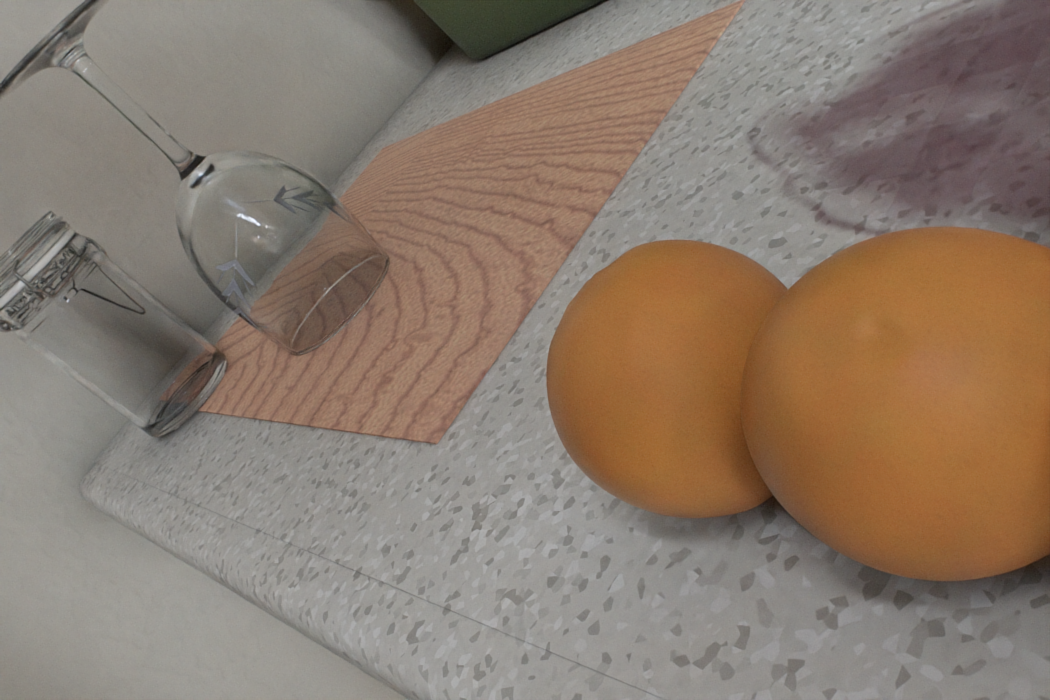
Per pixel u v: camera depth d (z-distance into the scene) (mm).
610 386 152
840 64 270
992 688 124
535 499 222
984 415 105
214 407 449
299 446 345
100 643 546
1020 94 204
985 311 108
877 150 228
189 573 576
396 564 244
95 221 545
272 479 341
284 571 284
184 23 576
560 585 195
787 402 118
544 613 192
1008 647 126
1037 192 180
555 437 235
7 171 519
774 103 281
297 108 619
